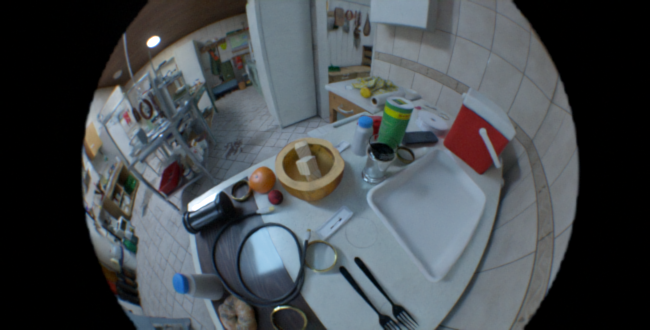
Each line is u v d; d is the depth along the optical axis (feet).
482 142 1.017
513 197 0.899
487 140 0.927
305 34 3.959
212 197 1.097
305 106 6.372
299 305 0.633
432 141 1.452
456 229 0.861
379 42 2.535
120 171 2.718
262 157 5.430
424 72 2.163
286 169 1.139
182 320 1.104
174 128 2.371
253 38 3.780
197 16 3.575
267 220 0.994
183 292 0.333
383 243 0.878
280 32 3.468
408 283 0.686
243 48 9.634
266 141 6.061
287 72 4.779
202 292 0.451
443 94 2.081
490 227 0.798
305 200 1.042
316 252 0.859
